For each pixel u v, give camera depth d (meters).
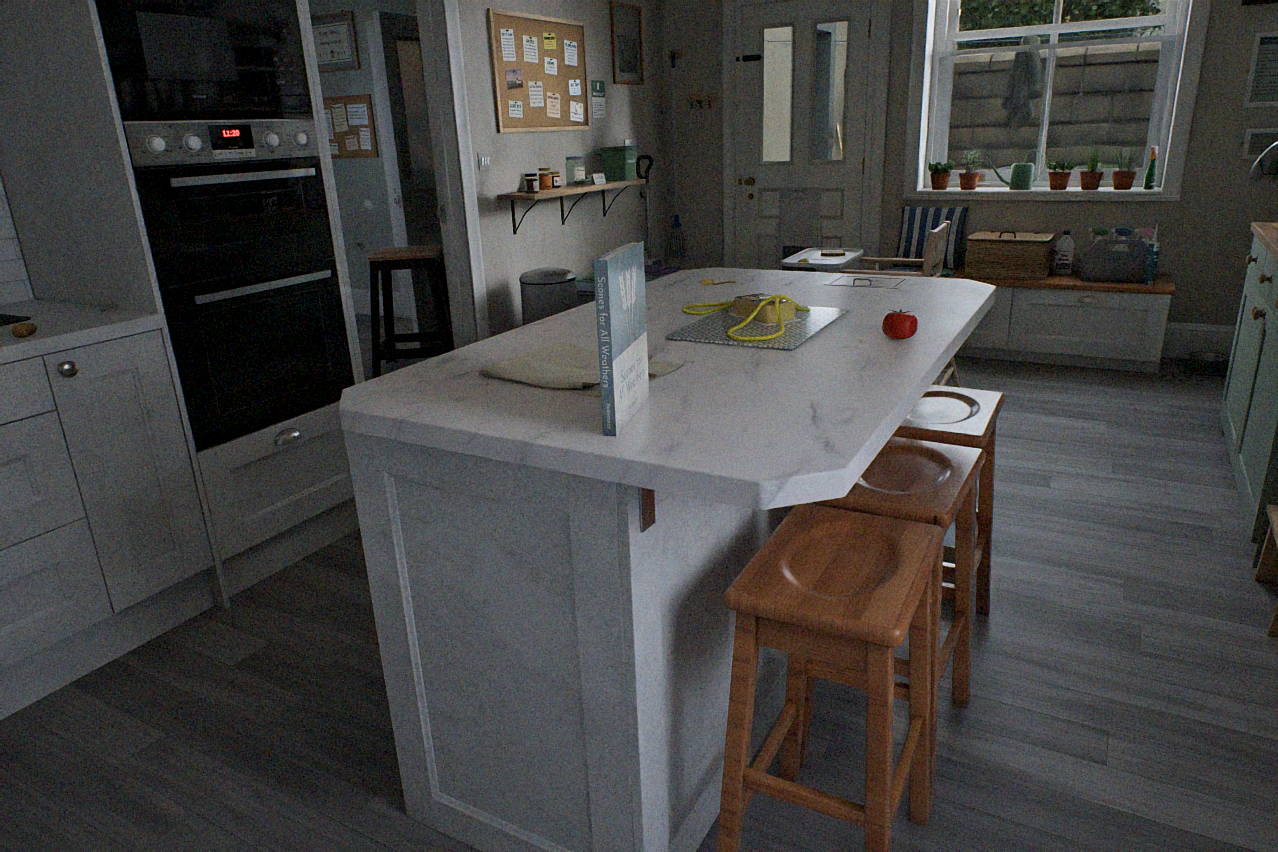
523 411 1.325
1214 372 4.395
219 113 2.325
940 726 1.932
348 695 2.127
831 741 1.900
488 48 4.160
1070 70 4.688
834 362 1.522
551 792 1.496
